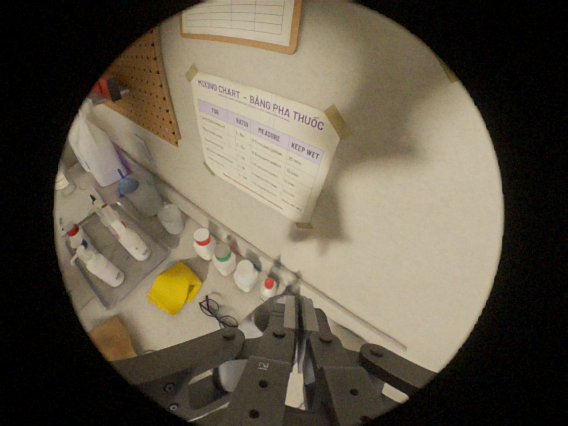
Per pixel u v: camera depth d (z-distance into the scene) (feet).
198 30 0.734
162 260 1.928
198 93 1.050
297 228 1.319
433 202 0.692
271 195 1.244
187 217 2.406
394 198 0.784
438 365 1.343
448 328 1.030
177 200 2.315
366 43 0.514
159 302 1.729
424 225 0.770
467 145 0.515
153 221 2.317
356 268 1.212
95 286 1.721
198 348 0.195
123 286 1.785
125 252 2.012
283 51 0.623
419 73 0.485
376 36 0.485
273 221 1.443
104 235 2.105
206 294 1.858
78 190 2.501
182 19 0.728
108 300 1.675
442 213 0.693
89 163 2.247
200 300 1.816
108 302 1.659
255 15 0.582
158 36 0.920
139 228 2.215
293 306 0.329
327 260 1.345
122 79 1.319
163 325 1.634
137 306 1.700
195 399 0.186
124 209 2.266
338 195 0.947
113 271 1.665
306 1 0.510
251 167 1.188
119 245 2.054
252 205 1.477
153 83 1.120
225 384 0.204
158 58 1.011
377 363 0.192
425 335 1.209
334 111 0.712
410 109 0.562
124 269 1.894
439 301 0.957
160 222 2.319
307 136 0.836
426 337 1.215
